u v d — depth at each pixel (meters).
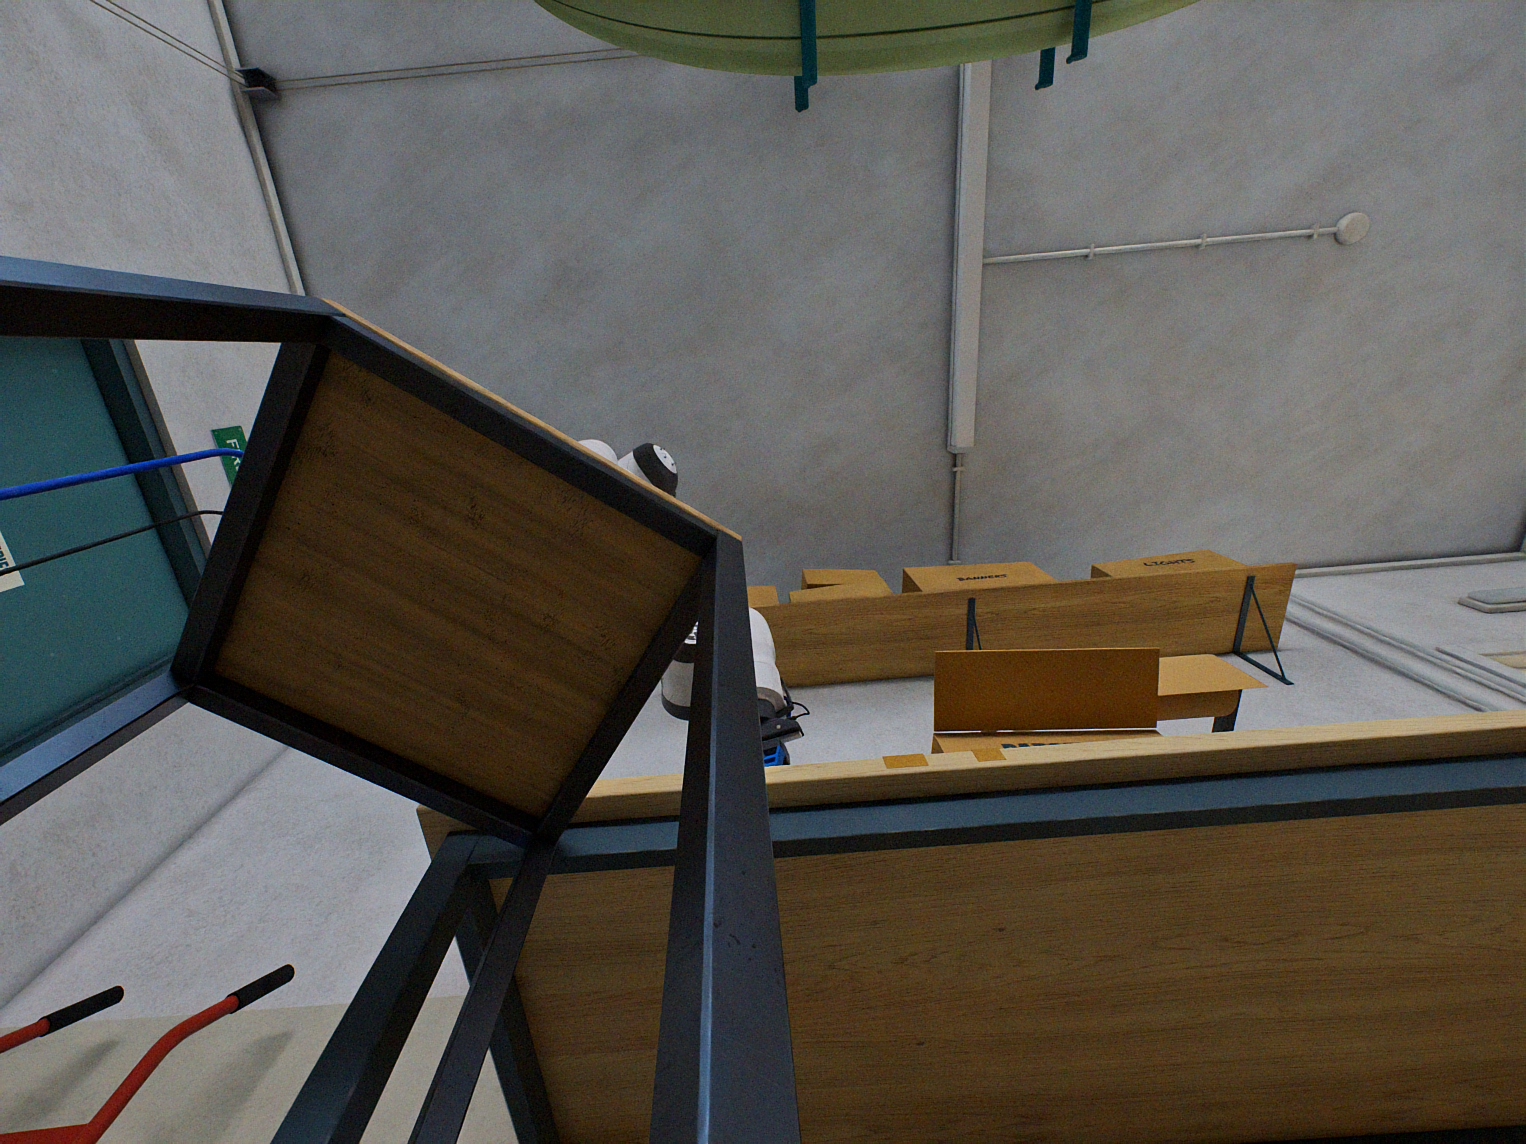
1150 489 2.588
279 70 2.078
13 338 1.441
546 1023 0.746
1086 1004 0.746
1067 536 2.652
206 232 1.893
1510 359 2.432
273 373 0.442
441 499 0.497
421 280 2.295
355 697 0.556
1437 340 2.405
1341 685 1.901
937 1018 0.751
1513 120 2.166
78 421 1.570
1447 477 2.586
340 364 0.462
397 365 0.441
